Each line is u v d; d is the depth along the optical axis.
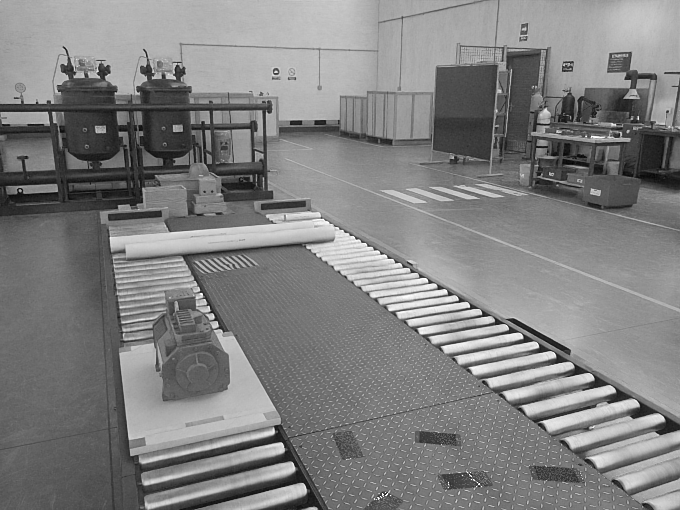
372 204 7.276
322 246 4.404
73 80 6.575
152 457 1.881
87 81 6.564
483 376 2.483
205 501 1.732
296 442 1.955
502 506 1.666
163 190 5.233
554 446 1.948
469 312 3.105
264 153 7.466
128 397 2.168
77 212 6.654
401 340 2.748
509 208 7.121
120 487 2.132
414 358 2.568
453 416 2.119
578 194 8.107
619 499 1.700
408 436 1.995
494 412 2.148
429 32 15.829
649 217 6.702
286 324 2.918
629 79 9.845
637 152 9.233
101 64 6.767
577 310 3.875
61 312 3.751
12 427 2.495
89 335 3.413
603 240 5.667
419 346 2.687
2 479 2.168
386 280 3.638
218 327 2.929
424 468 1.829
